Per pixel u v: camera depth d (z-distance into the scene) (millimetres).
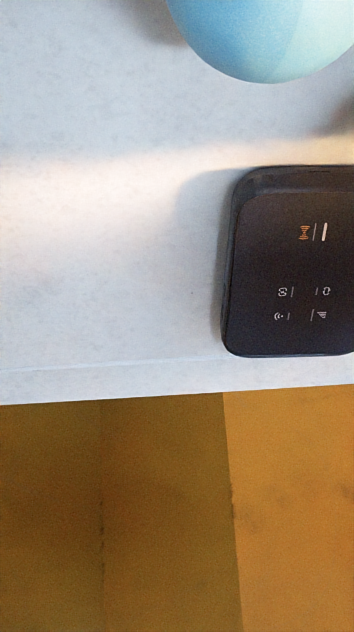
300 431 643
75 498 664
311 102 414
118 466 669
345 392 656
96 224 456
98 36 387
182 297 492
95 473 673
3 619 623
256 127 422
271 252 454
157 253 470
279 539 606
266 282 468
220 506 622
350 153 434
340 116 420
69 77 400
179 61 397
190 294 491
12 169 431
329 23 314
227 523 614
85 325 503
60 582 635
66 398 542
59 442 685
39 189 440
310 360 530
